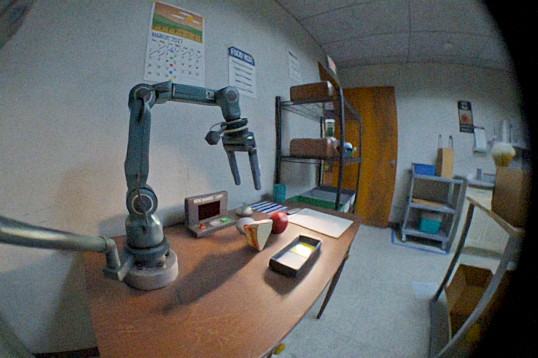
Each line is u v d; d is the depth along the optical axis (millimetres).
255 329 242
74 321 478
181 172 752
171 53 656
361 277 1031
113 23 495
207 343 217
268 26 1032
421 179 1314
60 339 415
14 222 100
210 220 731
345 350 467
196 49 721
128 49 555
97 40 478
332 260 417
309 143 977
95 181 553
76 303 496
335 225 635
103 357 155
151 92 351
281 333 222
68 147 487
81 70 471
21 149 384
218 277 410
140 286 347
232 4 819
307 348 581
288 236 607
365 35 1162
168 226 722
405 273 818
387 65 1491
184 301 325
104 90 534
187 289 364
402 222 1486
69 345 435
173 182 734
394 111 1523
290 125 1239
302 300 296
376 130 1790
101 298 296
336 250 464
